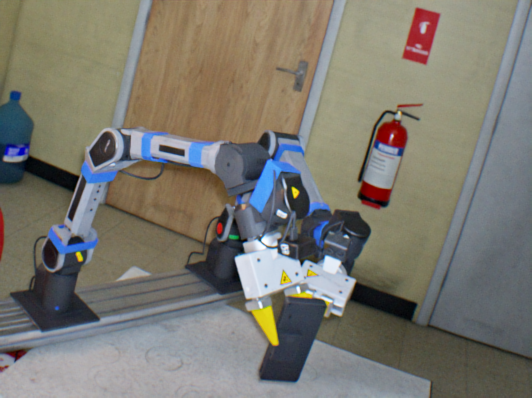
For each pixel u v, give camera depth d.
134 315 1.448
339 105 3.379
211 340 1.473
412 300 3.260
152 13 3.717
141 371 1.306
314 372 1.429
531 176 3.069
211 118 3.611
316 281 1.143
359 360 1.511
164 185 3.709
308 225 1.293
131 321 1.448
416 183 3.253
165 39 3.694
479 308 3.149
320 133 3.413
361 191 3.208
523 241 3.080
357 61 3.346
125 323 1.437
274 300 3.197
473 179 3.148
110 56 3.805
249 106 3.540
